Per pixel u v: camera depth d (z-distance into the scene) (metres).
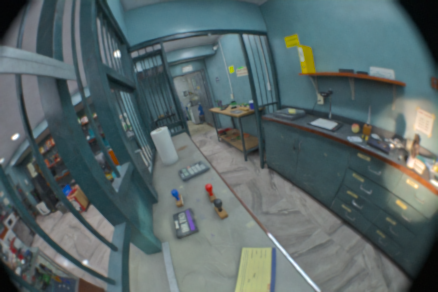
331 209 1.060
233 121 3.507
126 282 0.129
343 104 0.900
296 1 0.643
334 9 0.387
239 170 2.273
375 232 0.444
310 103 1.310
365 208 0.597
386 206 0.383
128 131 0.581
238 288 0.201
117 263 0.153
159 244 0.340
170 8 0.848
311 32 0.793
